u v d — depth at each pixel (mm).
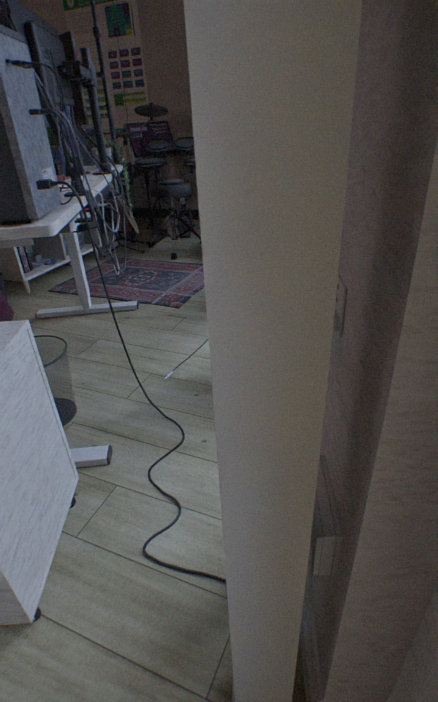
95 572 992
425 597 481
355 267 434
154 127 3871
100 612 908
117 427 1465
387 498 396
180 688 776
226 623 875
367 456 397
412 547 433
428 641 482
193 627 872
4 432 784
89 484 1239
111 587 957
